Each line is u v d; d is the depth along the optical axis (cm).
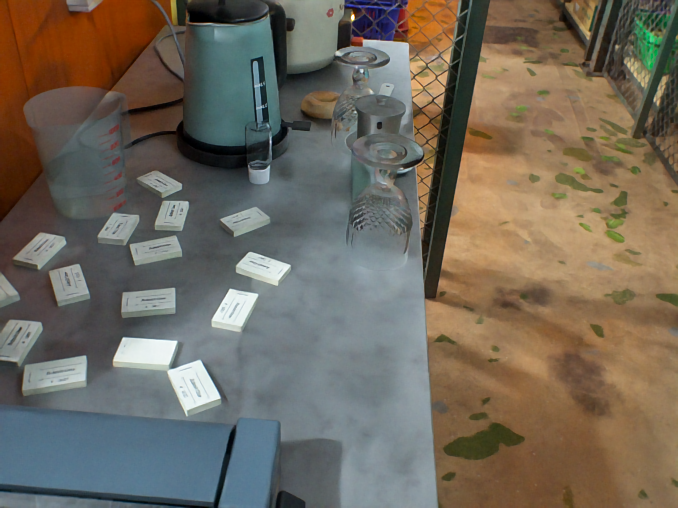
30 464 50.0
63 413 54.6
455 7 444.0
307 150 110.0
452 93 177.7
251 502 49.0
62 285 78.5
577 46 394.9
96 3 115.7
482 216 241.8
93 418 53.7
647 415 171.1
